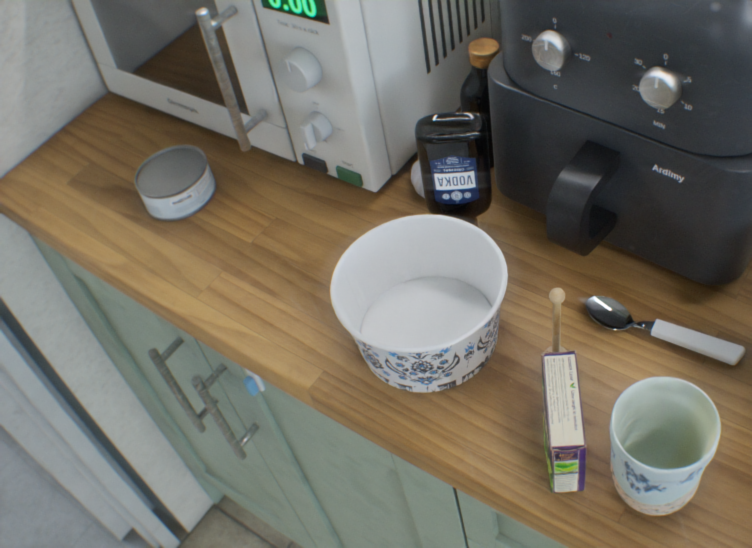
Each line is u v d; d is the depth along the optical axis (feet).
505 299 2.492
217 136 3.106
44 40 3.002
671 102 1.944
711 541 1.945
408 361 2.136
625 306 2.452
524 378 2.300
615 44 1.978
